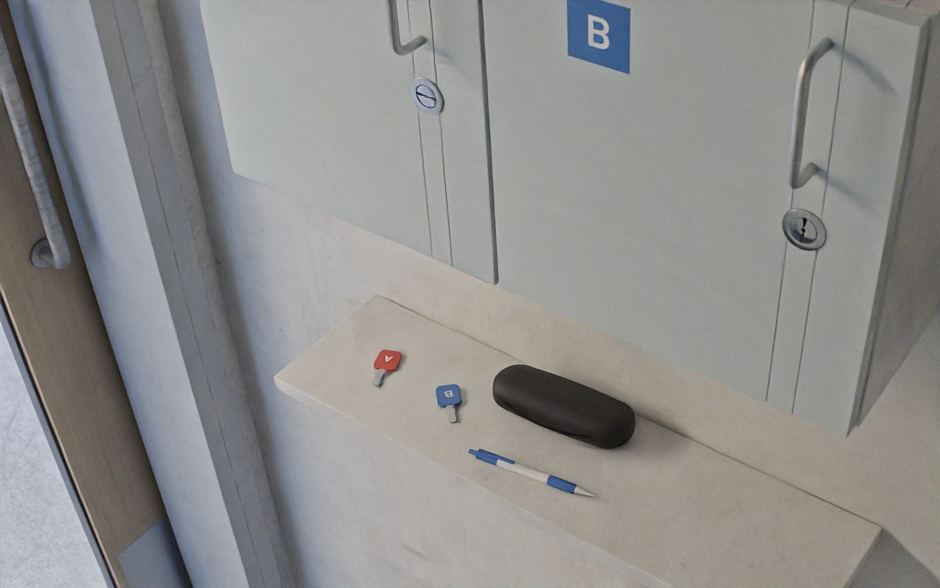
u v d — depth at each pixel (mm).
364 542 1885
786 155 796
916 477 1113
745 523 1189
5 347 2914
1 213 1595
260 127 1143
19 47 1523
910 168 764
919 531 1148
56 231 1606
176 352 1688
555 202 956
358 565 1944
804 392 902
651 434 1288
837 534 1171
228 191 1571
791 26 740
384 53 981
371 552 1889
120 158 1490
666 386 1261
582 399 1277
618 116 868
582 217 946
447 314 1425
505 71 911
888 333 878
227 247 1650
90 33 1377
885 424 1103
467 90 947
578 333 1301
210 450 1805
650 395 1284
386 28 964
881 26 701
